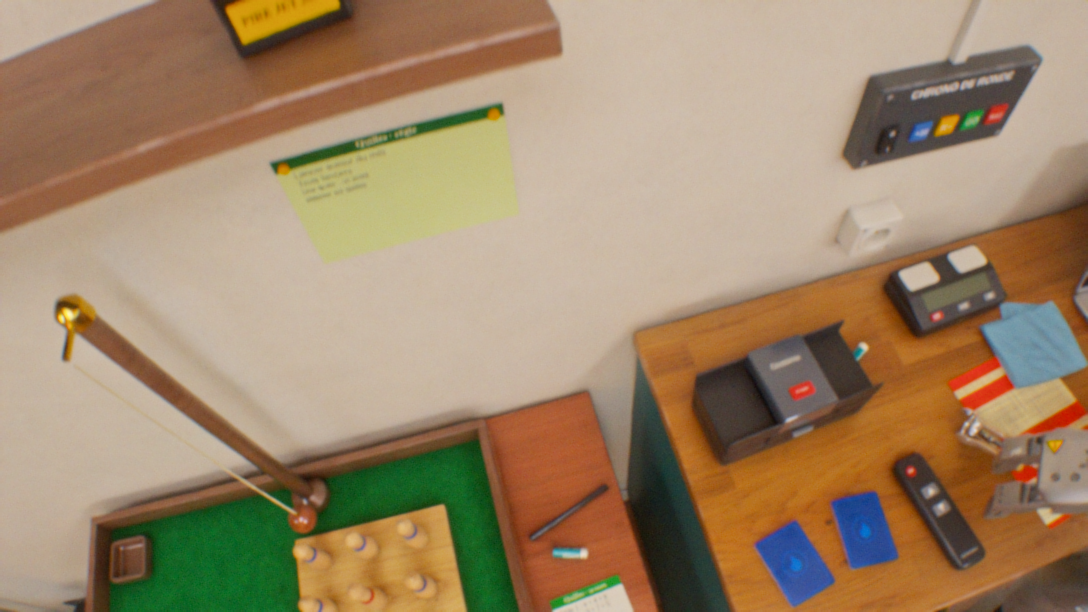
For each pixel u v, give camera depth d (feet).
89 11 1.258
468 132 1.843
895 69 1.982
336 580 2.966
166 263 1.976
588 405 3.393
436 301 2.514
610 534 3.037
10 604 4.529
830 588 2.324
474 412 3.416
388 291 2.390
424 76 1.032
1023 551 2.259
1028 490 1.869
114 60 1.167
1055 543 2.250
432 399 3.185
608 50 1.712
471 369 3.024
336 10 1.066
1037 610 3.279
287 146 1.730
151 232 1.851
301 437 3.208
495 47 1.016
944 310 2.745
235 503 3.295
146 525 3.287
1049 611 3.185
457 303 2.558
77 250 1.822
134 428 2.764
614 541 3.017
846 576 2.336
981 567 2.260
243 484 3.195
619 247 2.496
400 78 1.023
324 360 2.673
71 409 2.517
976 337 2.755
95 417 2.612
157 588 3.097
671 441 2.782
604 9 1.598
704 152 2.146
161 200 1.761
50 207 1.037
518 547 3.063
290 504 3.257
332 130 1.726
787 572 2.361
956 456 2.498
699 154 2.149
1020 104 2.267
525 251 2.384
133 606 3.059
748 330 2.941
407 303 2.480
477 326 2.731
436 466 3.268
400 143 1.816
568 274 2.569
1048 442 1.852
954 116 2.092
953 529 2.297
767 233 2.646
